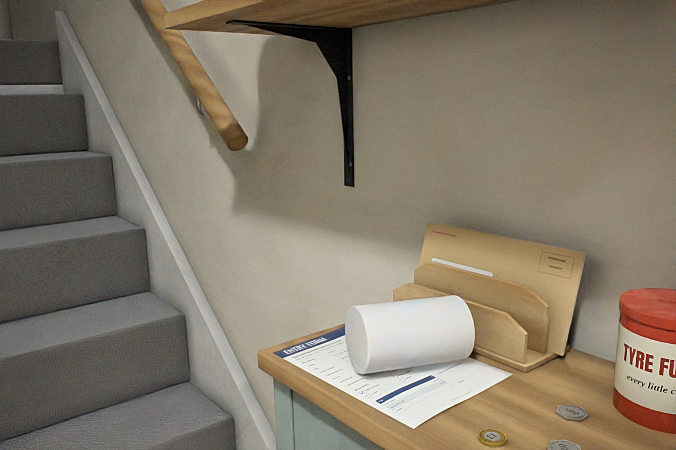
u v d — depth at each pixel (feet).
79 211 5.622
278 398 2.166
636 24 1.841
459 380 1.895
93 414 4.457
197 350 4.772
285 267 3.700
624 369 1.646
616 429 1.596
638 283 1.957
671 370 1.536
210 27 2.723
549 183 2.164
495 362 2.021
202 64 4.184
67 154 5.913
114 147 5.662
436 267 2.357
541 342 2.018
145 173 5.373
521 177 2.255
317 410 1.979
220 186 4.237
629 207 1.944
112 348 4.490
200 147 4.401
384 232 2.920
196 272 4.793
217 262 4.458
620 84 1.908
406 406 1.734
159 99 4.877
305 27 2.726
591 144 2.016
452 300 1.987
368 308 1.900
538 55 2.123
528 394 1.798
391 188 2.834
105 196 5.754
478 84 2.348
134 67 5.214
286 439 2.164
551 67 2.090
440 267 2.339
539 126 2.162
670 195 1.836
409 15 2.474
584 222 2.078
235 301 4.316
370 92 2.852
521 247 2.178
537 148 2.182
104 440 4.107
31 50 6.533
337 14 2.403
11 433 4.121
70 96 6.110
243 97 3.802
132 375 4.623
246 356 4.306
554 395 1.788
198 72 3.781
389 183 2.840
